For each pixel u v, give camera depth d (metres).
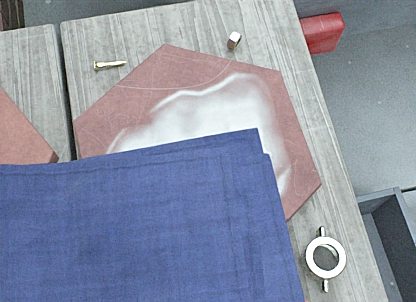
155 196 0.360
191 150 0.376
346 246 0.373
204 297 0.339
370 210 1.166
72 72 0.419
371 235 1.182
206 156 0.372
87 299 0.348
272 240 0.353
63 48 0.428
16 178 0.359
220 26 0.437
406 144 1.282
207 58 0.405
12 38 0.429
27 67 0.419
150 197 0.359
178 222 0.353
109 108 0.388
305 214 0.381
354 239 0.375
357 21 0.904
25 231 0.350
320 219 0.380
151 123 0.385
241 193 0.363
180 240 0.349
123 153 0.374
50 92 0.412
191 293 0.340
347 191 0.388
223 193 0.361
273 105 0.392
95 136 0.380
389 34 1.394
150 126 0.384
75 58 0.423
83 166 0.369
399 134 1.291
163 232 0.350
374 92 1.331
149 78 0.398
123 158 0.371
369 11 0.882
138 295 0.344
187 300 0.339
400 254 1.095
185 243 0.348
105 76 0.418
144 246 0.347
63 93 0.416
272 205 0.361
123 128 0.383
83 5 1.407
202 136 0.381
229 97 0.394
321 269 0.367
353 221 0.380
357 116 1.306
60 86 0.415
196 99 0.392
